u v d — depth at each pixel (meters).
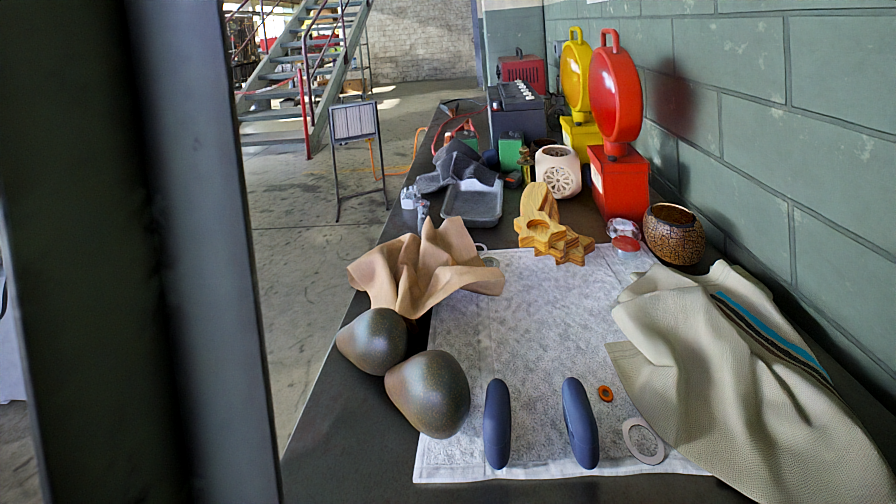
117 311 0.097
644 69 0.810
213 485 0.114
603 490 0.294
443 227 0.644
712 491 0.288
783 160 0.451
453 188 0.812
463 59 7.694
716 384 0.353
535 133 0.984
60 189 0.086
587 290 0.502
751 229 0.516
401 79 7.808
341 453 0.336
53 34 0.088
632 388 0.365
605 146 0.697
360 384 0.400
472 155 0.928
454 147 0.926
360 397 0.386
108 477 0.092
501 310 0.480
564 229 0.558
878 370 0.357
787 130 0.441
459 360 0.414
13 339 1.233
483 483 0.305
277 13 16.098
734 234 0.553
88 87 0.094
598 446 0.300
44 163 0.084
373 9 7.746
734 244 0.555
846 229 0.378
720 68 0.555
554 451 0.320
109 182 0.098
